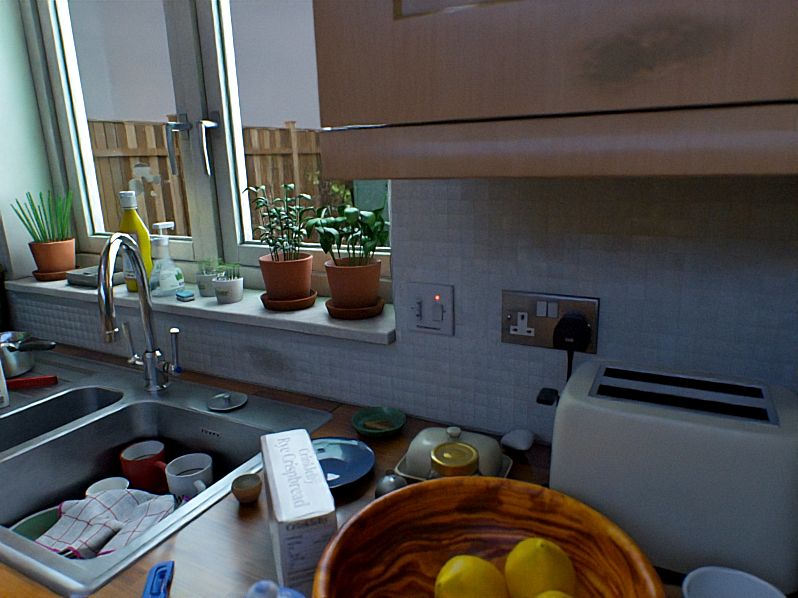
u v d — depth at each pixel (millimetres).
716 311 746
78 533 897
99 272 912
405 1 512
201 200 1347
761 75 398
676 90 424
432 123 542
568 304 827
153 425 1127
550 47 458
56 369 1321
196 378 1229
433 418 997
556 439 652
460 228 888
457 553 608
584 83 452
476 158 511
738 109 411
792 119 398
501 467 825
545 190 812
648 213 756
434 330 943
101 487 1033
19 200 1532
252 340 1162
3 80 1471
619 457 602
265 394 1134
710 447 559
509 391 915
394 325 1012
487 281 888
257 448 1005
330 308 1060
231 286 1194
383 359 1018
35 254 1484
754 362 739
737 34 398
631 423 591
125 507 943
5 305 1587
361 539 558
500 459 816
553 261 831
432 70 508
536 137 482
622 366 712
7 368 1262
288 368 1132
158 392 1154
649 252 767
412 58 514
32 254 1495
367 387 1050
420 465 802
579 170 472
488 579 510
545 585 495
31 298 1522
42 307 1501
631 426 591
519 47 469
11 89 1490
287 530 538
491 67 483
